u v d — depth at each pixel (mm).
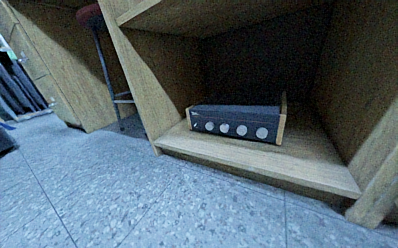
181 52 577
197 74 716
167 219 301
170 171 442
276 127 328
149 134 476
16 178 550
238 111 370
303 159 298
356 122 251
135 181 426
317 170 266
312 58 530
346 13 348
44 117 1750
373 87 220
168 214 311
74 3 730
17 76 1776
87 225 318
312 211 270
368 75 235
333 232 235
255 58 630
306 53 532
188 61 630
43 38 683
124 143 684
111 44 962
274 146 355
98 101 932
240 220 276
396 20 192
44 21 680
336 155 293
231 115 382
